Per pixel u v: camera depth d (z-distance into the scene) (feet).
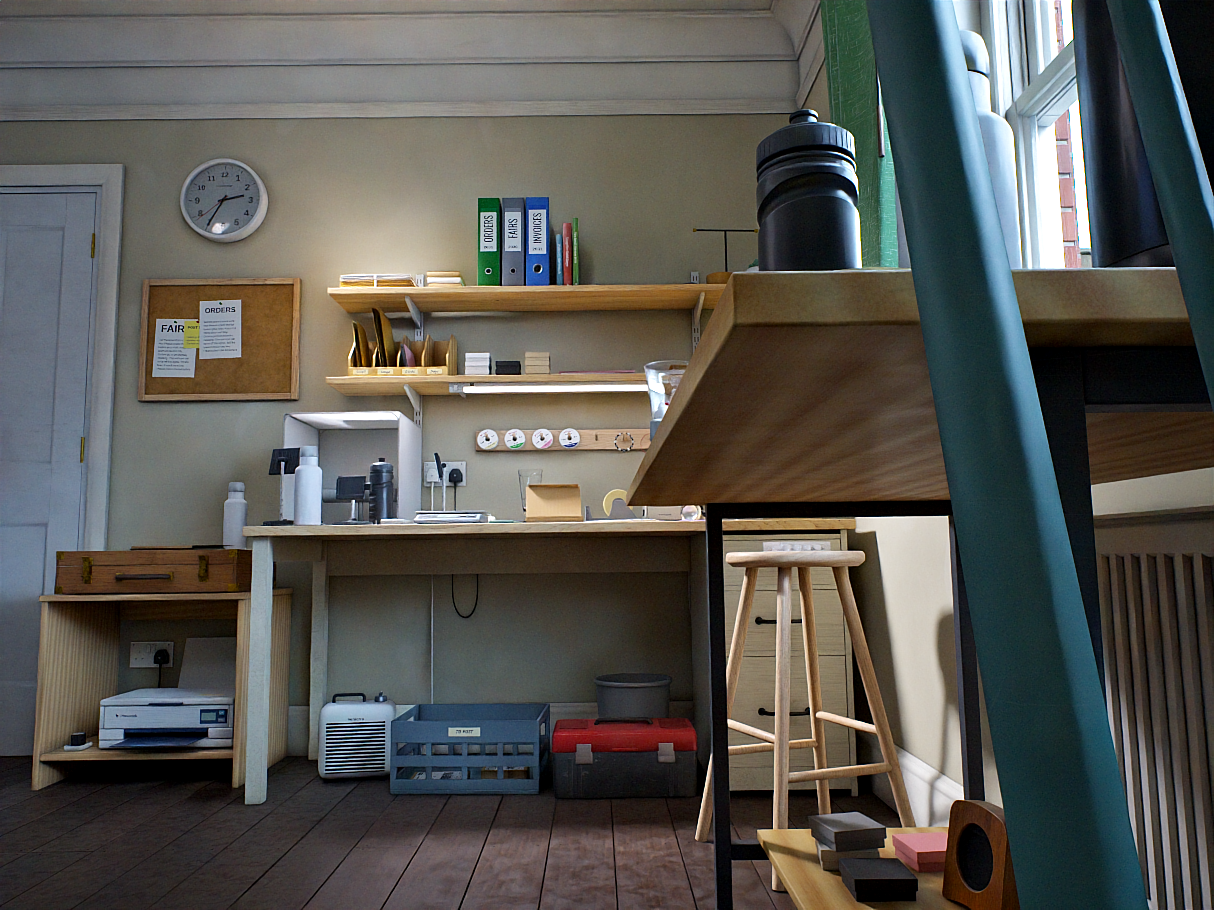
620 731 8.045
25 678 10.086
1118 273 1.125
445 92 10.830
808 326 1.121
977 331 0.670
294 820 7.431
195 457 10.323
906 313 1.118
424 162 10.730
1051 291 1.122
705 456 2.563
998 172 1.797
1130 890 0.563
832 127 1.999
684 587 10.178
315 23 10.590
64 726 8.960
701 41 10.810
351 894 5.762
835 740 8.000
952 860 3.720
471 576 10.183
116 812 7.733
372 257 10.596
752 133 10.786
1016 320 0.677
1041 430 0.653
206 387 10.368
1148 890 3.661
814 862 4.190
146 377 10.379
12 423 10.409
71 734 9.078
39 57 10.792
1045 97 5.676
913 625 7.158
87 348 10.468
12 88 10.815
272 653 9.466
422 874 6.116
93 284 10.547
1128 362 1.246
